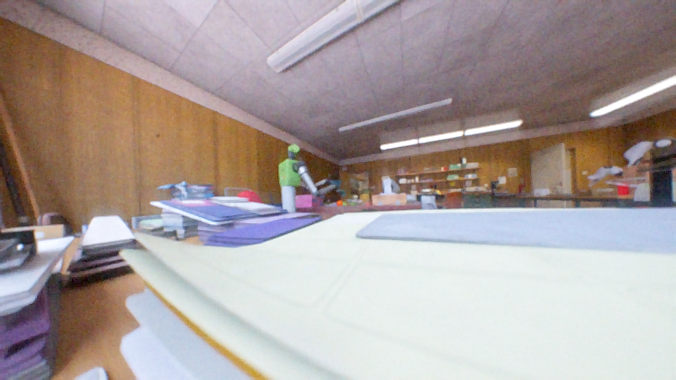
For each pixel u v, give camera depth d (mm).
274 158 3452
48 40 1167
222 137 2435
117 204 1477
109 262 253
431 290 62
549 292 54
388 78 2177
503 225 146
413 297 59
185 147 1995
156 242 86
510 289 58
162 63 1732
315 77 2113
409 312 51
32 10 1105
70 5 1160
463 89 2429
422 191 4856
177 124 1921
